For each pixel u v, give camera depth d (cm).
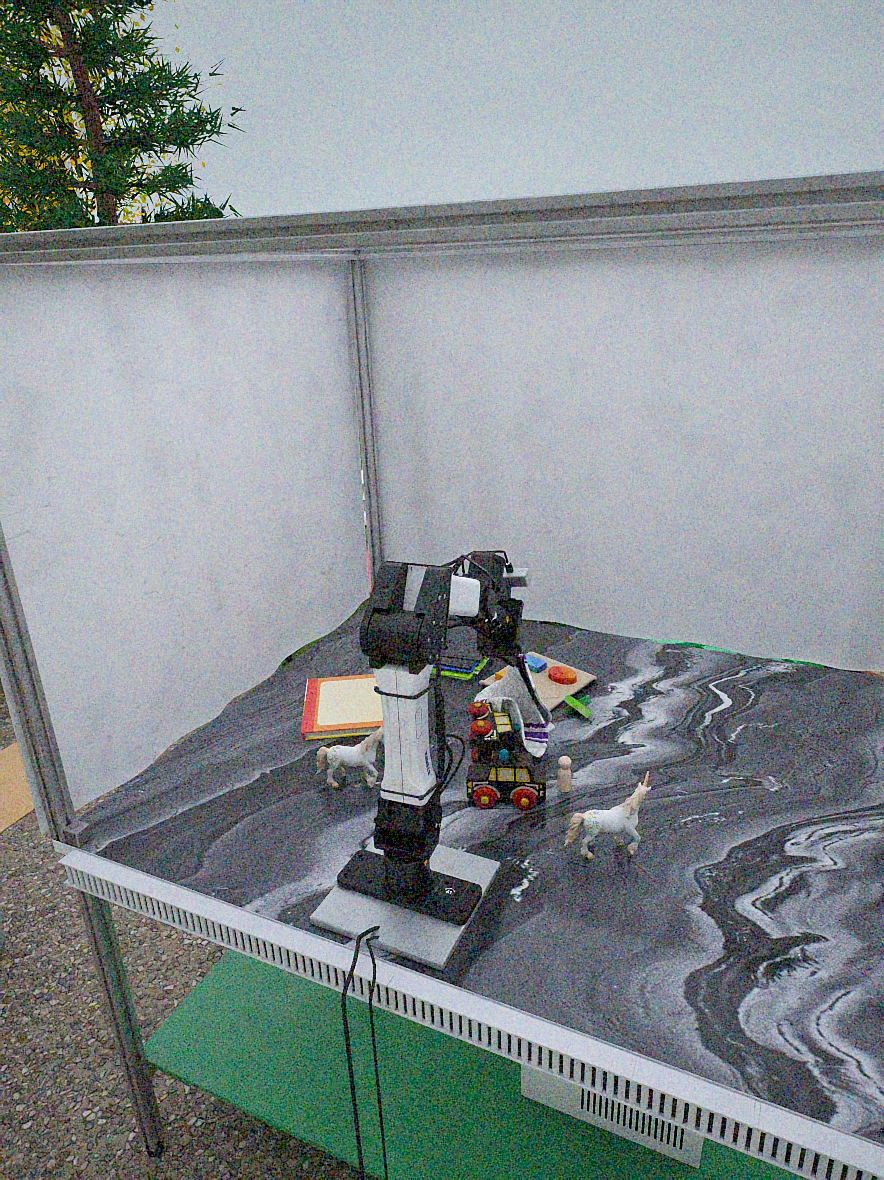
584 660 176.1
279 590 176.6
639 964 100.0
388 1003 100.5
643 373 164.8
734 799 129.5
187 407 143.0
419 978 99.5
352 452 196.2
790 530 163.5
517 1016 94.1
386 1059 146.3
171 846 123.7
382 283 182.8
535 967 100.1
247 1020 155.0
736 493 165.5
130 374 130.7
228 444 153.8
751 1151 82.9
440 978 99.0
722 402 160.7
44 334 115.1
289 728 154.3
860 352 147.1
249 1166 152.0
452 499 194.5
